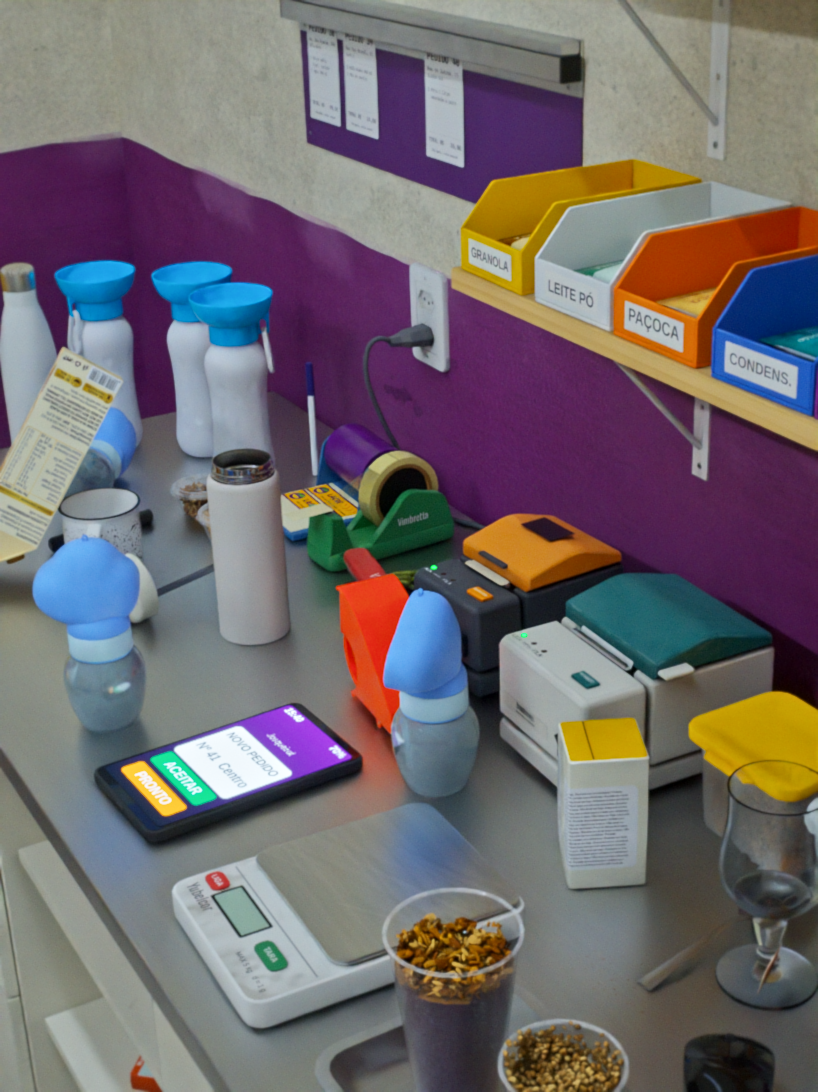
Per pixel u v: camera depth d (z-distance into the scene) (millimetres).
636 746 1325
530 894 1354
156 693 1671
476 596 1608
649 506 1714
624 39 1572
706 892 1348
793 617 1552
